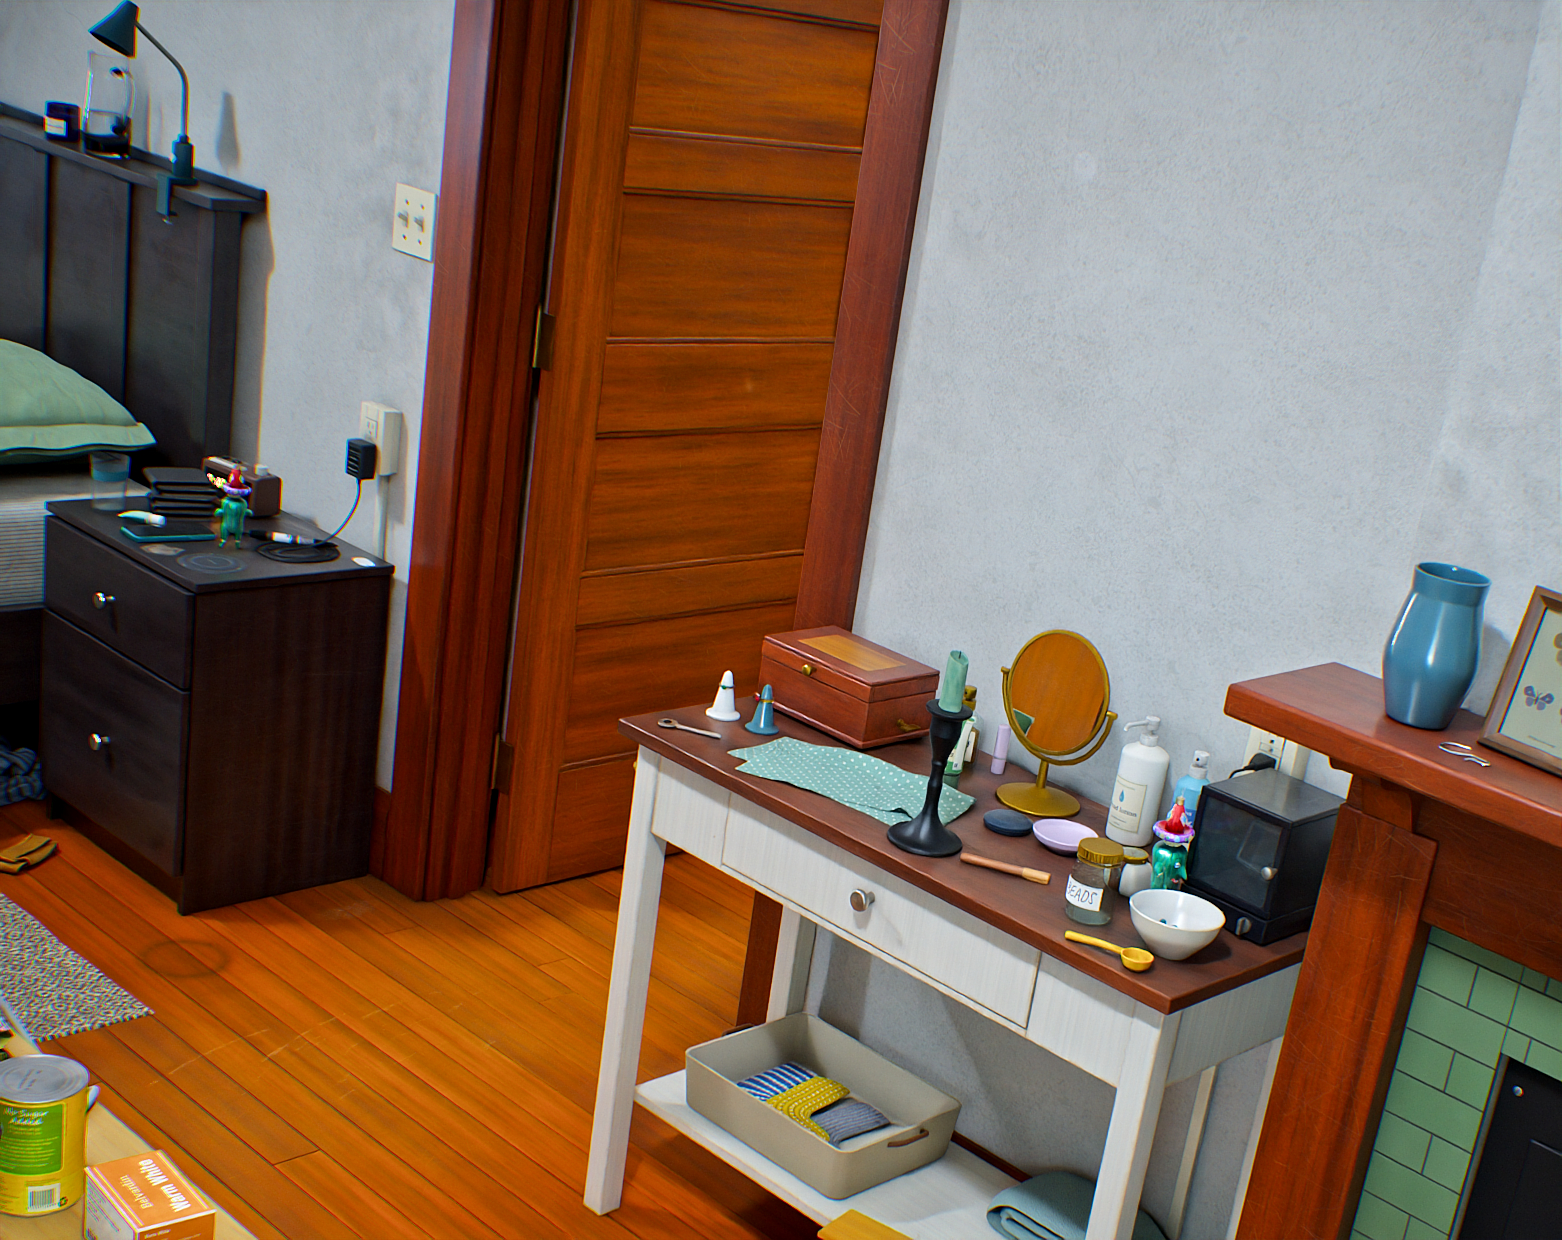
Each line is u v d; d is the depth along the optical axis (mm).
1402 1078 2330
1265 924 2550
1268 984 2621
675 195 3885
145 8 4266
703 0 3782
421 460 3853
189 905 3873
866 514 3164
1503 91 2427
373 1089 3420
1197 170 2709
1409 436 2570
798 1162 3017
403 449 3918
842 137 4153
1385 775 2062
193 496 3971
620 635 4173
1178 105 2713
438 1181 3203
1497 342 2137
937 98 2969
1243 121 2655
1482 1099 2269
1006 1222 2976
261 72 4035
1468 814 2193
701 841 2913
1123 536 2872
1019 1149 3168
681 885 4359
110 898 3888
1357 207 2569
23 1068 1705
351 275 3943
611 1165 3167
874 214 3052
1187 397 2771
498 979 3842
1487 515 2172
